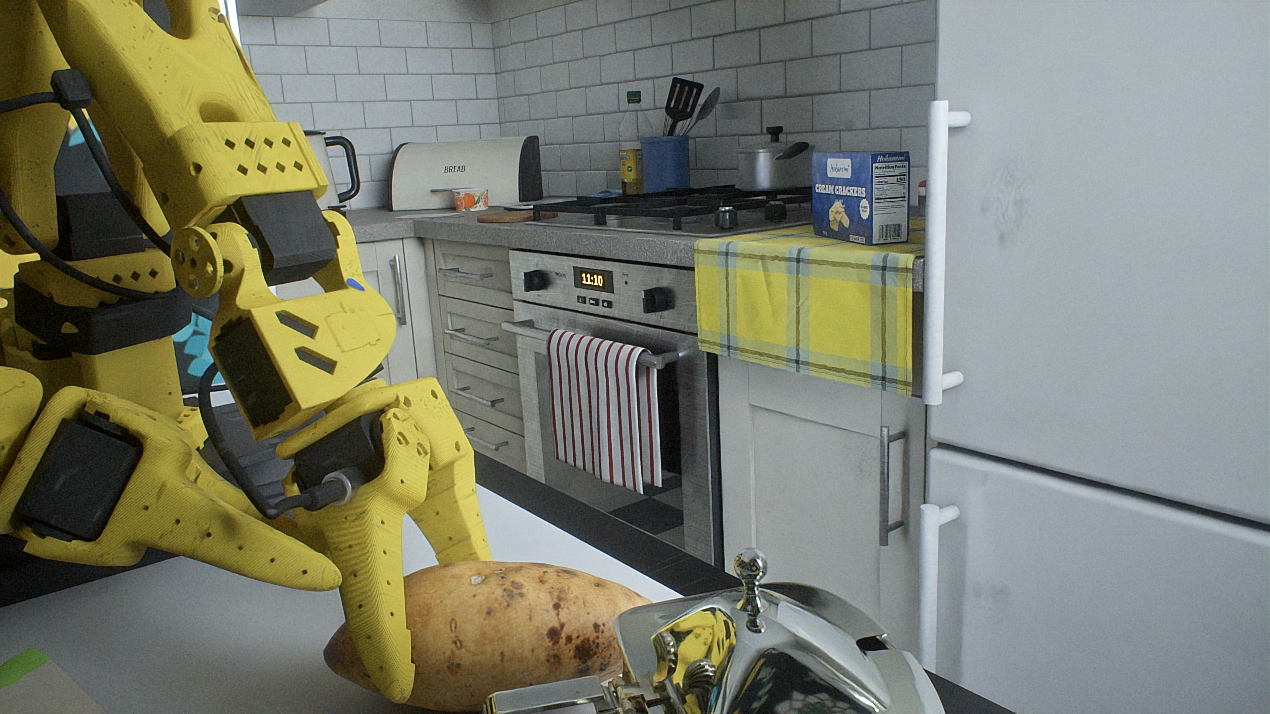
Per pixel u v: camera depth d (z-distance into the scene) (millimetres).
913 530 1273
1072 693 1074
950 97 1058
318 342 321
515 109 2939
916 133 1818
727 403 1527
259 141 338
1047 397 1032
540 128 2847
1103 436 990
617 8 2458
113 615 399
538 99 2827
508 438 2148
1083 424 1005
